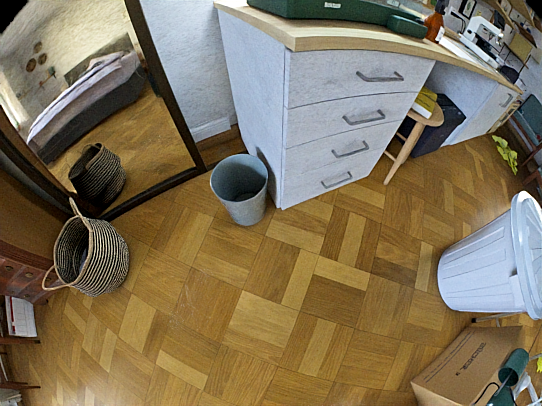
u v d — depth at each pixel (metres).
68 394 0.559
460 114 0.758
